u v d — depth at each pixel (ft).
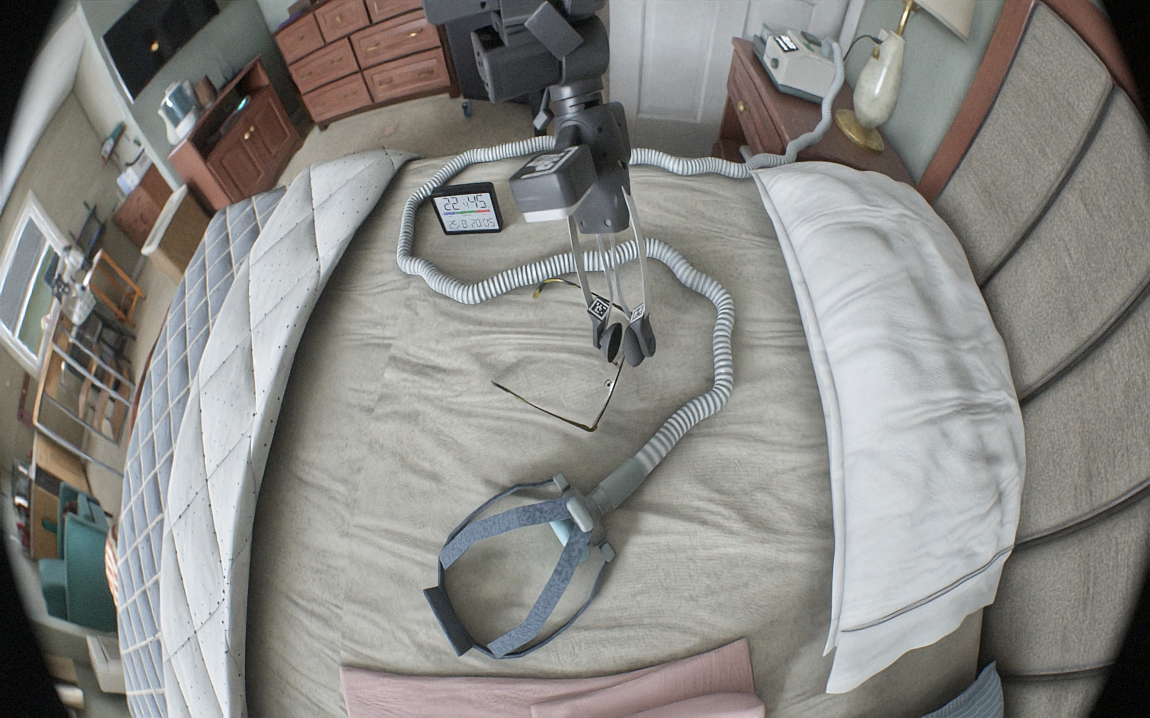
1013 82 0.501
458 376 1.345
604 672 0.902
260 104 4.603
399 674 0.872
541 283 1.503
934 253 0.946
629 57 3.476
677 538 1.073
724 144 3.682
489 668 0.912
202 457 1.107
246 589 0.867
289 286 1.499
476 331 1.424
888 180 1.193
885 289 0.912
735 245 1.550
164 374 1.396
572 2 0.571
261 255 1.638
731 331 1.309
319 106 5.789
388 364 1.382
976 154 0.980
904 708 0.608
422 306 1.491
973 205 1.099
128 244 5.150
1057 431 0.479
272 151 5.365
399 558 1.065
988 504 0.551
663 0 2.844
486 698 0.854
